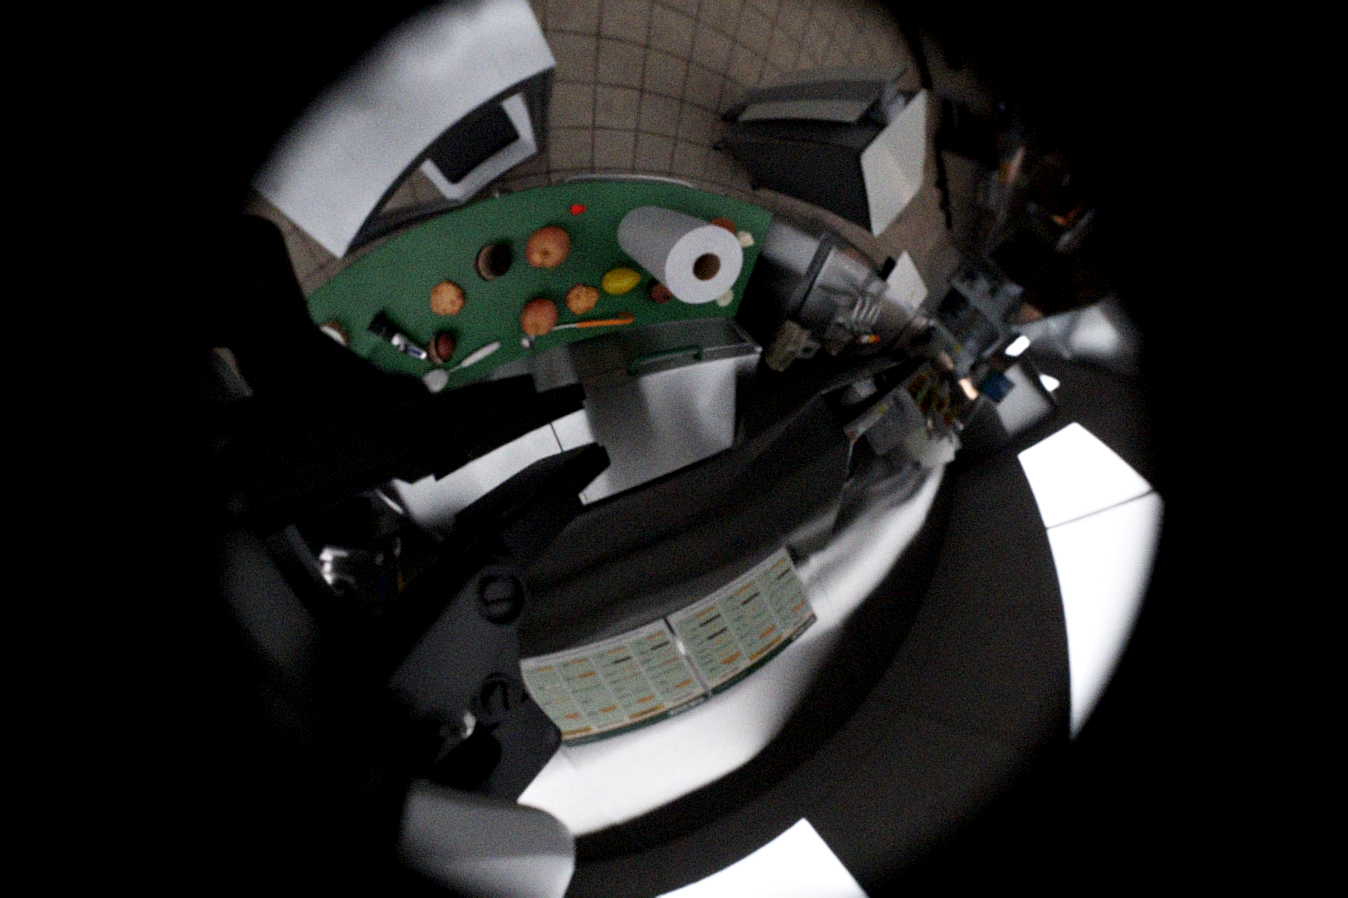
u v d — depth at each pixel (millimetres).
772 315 885
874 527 869
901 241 1275
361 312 121
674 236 208
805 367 1374
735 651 570
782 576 724
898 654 491
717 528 797
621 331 563
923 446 680
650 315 545
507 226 206
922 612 586
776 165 477
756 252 457
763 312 924
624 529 752
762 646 581
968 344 3637
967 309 3120
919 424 661
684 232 200
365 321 137
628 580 670
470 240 187
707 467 908
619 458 638
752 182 751
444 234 149
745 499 865
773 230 634
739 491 878
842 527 852
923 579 719
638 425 586
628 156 516
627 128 383
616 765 274
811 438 589
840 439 492
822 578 729
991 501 601
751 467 916
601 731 352
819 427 551
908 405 698
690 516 807
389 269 120
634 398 521
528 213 207
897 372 1262
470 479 420
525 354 459
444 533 466
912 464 1171
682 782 245
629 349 531
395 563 435
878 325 1088
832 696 438
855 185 304
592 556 689
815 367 1408
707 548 758
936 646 342
